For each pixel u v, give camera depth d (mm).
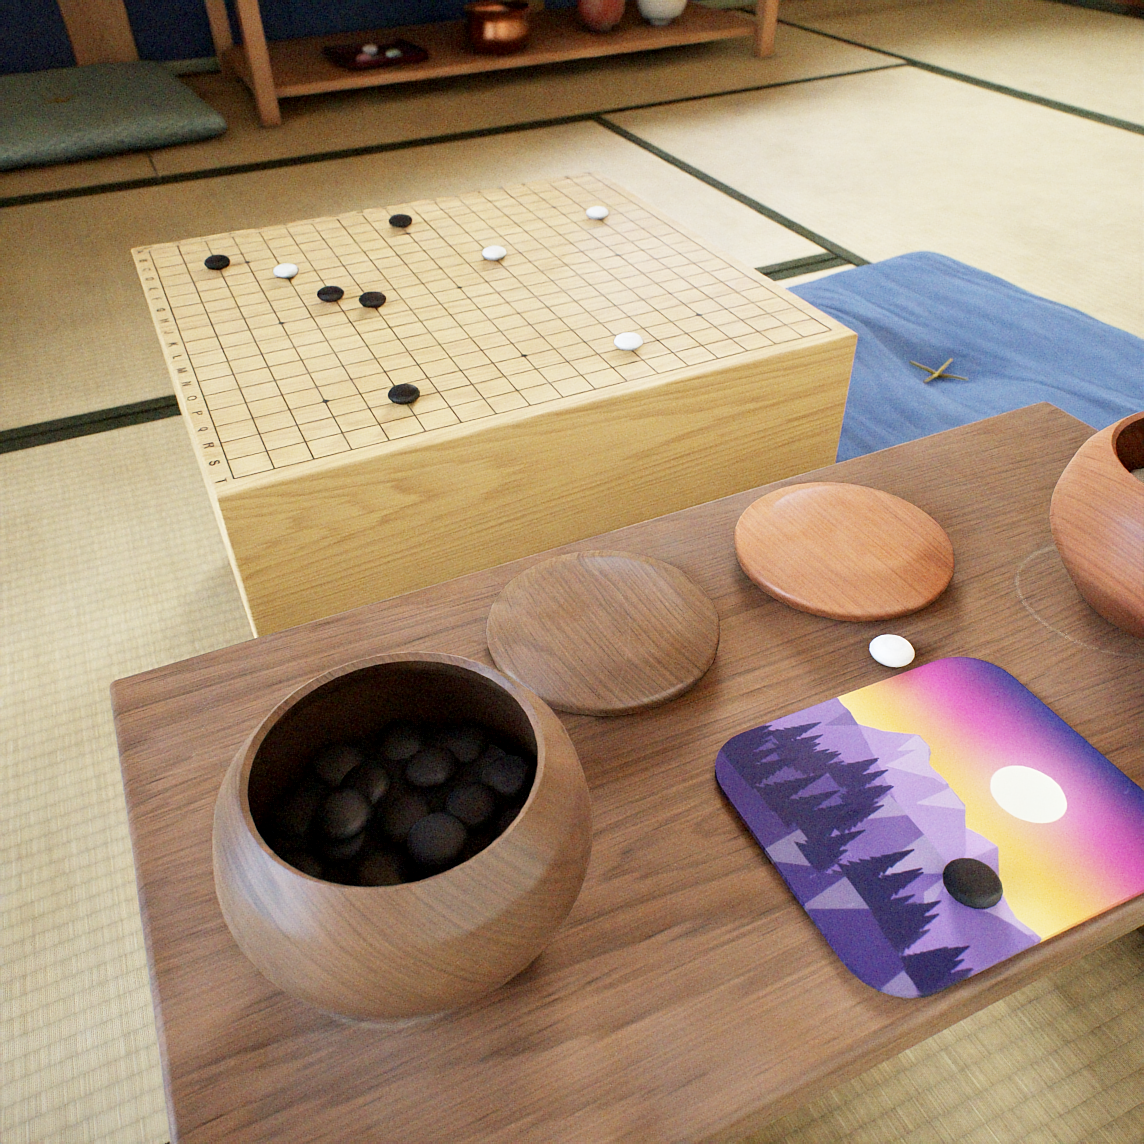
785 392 745
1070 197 1805
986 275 1390
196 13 2622
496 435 656
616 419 691
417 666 395
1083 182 1864
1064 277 1536
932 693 476
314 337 759
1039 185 1859
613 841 419
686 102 2373
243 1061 352
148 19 2586
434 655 387
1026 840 411
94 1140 599
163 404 1291
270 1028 360
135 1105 613
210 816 434
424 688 413
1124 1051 626
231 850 328
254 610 653
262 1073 348
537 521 713
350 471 624
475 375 707
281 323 779
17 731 854
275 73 2372
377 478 635
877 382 1155
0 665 918
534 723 359
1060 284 1516
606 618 492
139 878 411
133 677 502
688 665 478
